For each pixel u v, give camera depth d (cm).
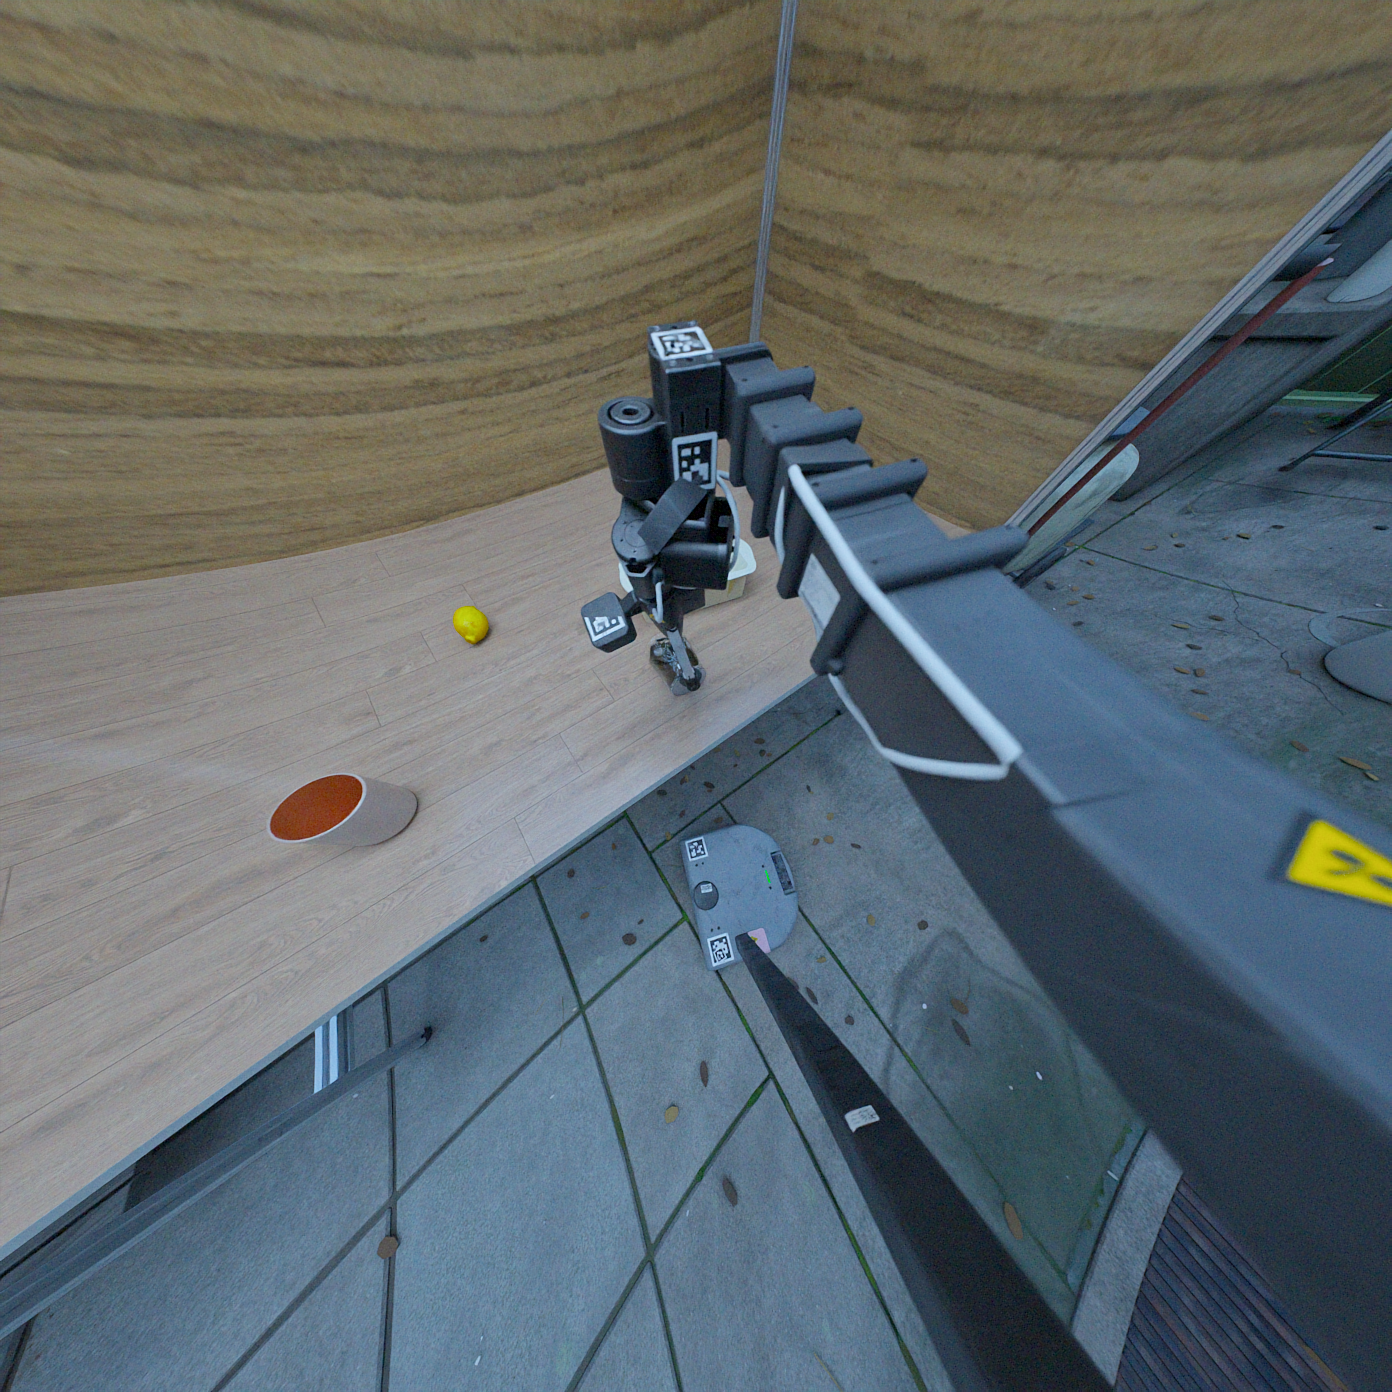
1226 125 49.5
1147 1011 8.3
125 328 55.5
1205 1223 85.9
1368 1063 6.8
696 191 73.6
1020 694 9.8
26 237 51.7
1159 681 143.8
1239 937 7.3
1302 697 139.4
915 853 113.5
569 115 62.1
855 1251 81.3
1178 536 180.0
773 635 63.5
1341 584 161.5
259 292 57.0
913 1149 20.6
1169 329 54.0
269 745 53.9
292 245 56.3
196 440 61.6
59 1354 84.6
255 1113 93.1
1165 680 143.9
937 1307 16.4
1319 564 166.8
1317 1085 6.9
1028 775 8.6
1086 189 55.0
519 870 44.6
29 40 48.0
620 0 61.1
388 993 100.4
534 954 102.0
